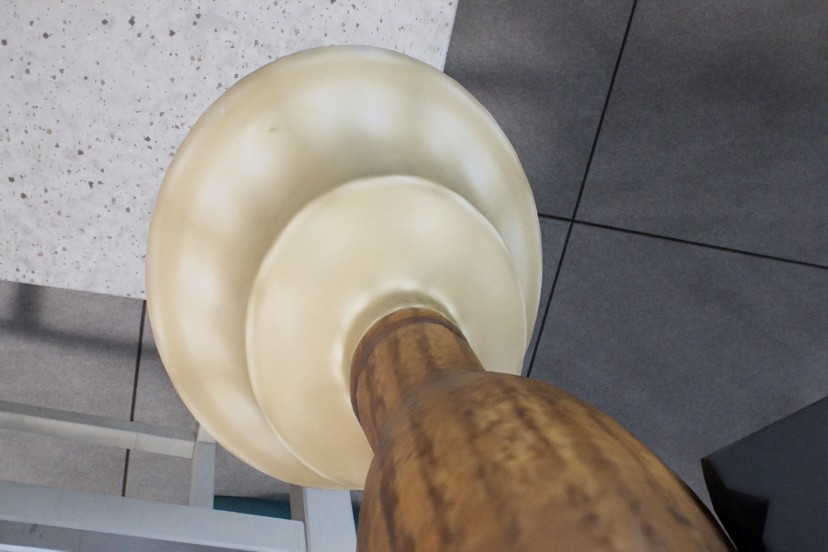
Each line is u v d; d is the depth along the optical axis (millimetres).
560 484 53
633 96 1287
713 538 52
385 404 95
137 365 1302
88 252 301
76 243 299
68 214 295
